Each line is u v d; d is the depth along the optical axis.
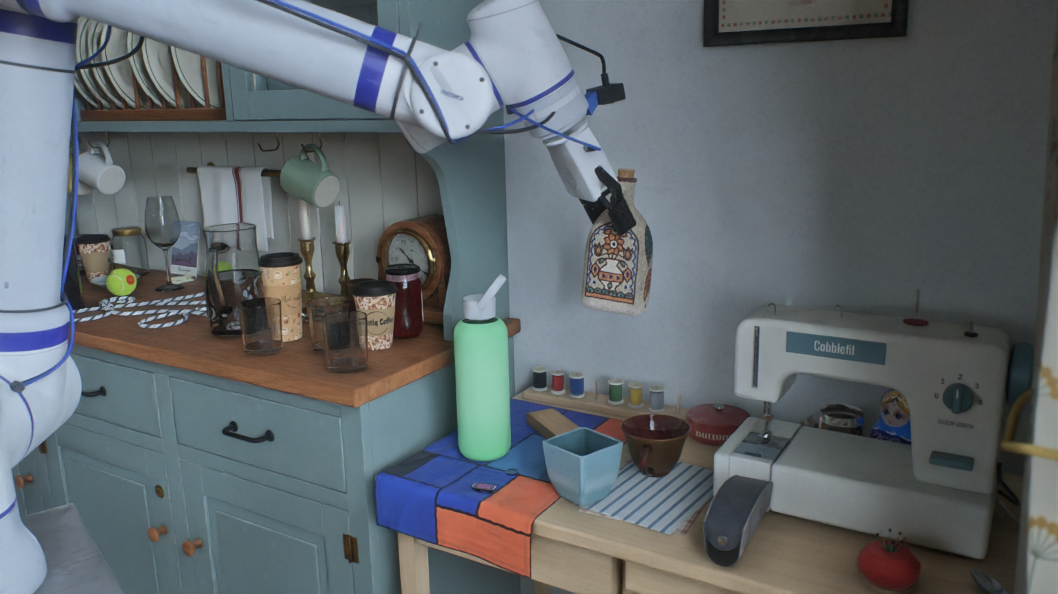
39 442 1.197
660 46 1.511
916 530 1.107
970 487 1.094
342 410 1.414
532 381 1.809
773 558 1.100
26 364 1.154
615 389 1.610
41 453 1.970
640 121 1.560
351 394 1.352
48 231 1.148
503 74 1.142
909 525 1.110
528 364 1.805
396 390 1.466
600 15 1.559
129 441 1.774
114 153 2.356
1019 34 1.227
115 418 1.785
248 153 2.073
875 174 1.367
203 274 2.259
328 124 1.556
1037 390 0.644
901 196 1.353
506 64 1.138
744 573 1.068
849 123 1.372
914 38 1.298
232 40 0.968
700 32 1.469
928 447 1.111
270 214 2.005
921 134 1.320
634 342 1.660
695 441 1.473
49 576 1.128
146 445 1.744
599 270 1.292
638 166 1.580
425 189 1.808
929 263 1.352
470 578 1.728
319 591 1.551
